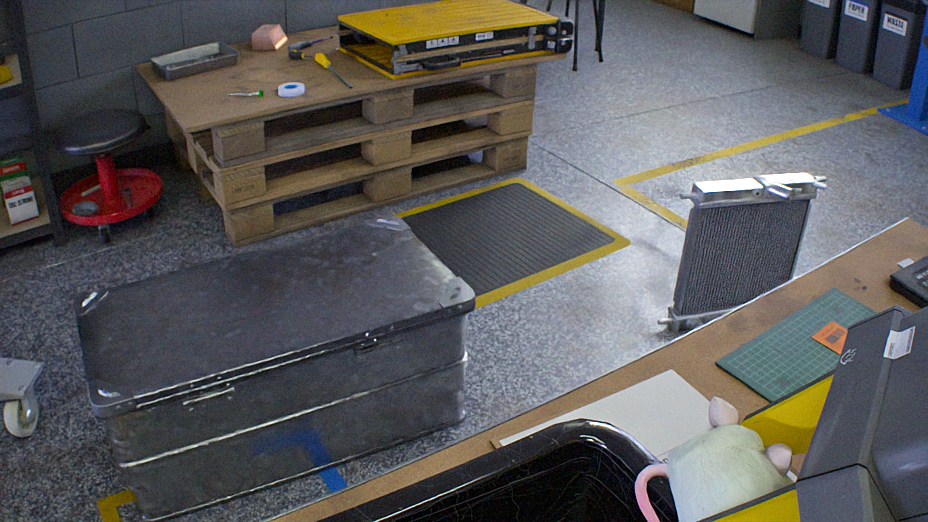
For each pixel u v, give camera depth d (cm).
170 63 267.5
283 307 157.5
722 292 211.1
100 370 137.4
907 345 23.1
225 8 284.2
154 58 263.0
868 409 21.4
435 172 295.4
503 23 266.1
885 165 325.5
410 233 184.4
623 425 71.3
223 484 153.5
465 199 275.8
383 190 267.4
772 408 29.5
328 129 249.4
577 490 41.3
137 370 138.2
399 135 259.2
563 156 311.9
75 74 260.7
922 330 23.2
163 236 250.2
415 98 282.1
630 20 521.6
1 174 239.2
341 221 261.2
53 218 237.2
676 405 73.7
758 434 30.3
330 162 269.2
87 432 170.0
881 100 412.2
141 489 142.9
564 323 215.4
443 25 261.7
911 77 438.0
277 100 233.0
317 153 273.6
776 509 23.1
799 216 204.2
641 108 365.2
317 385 153.6
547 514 41.0
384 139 256.5
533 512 40.2
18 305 212.7
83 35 255.5
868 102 405.7
